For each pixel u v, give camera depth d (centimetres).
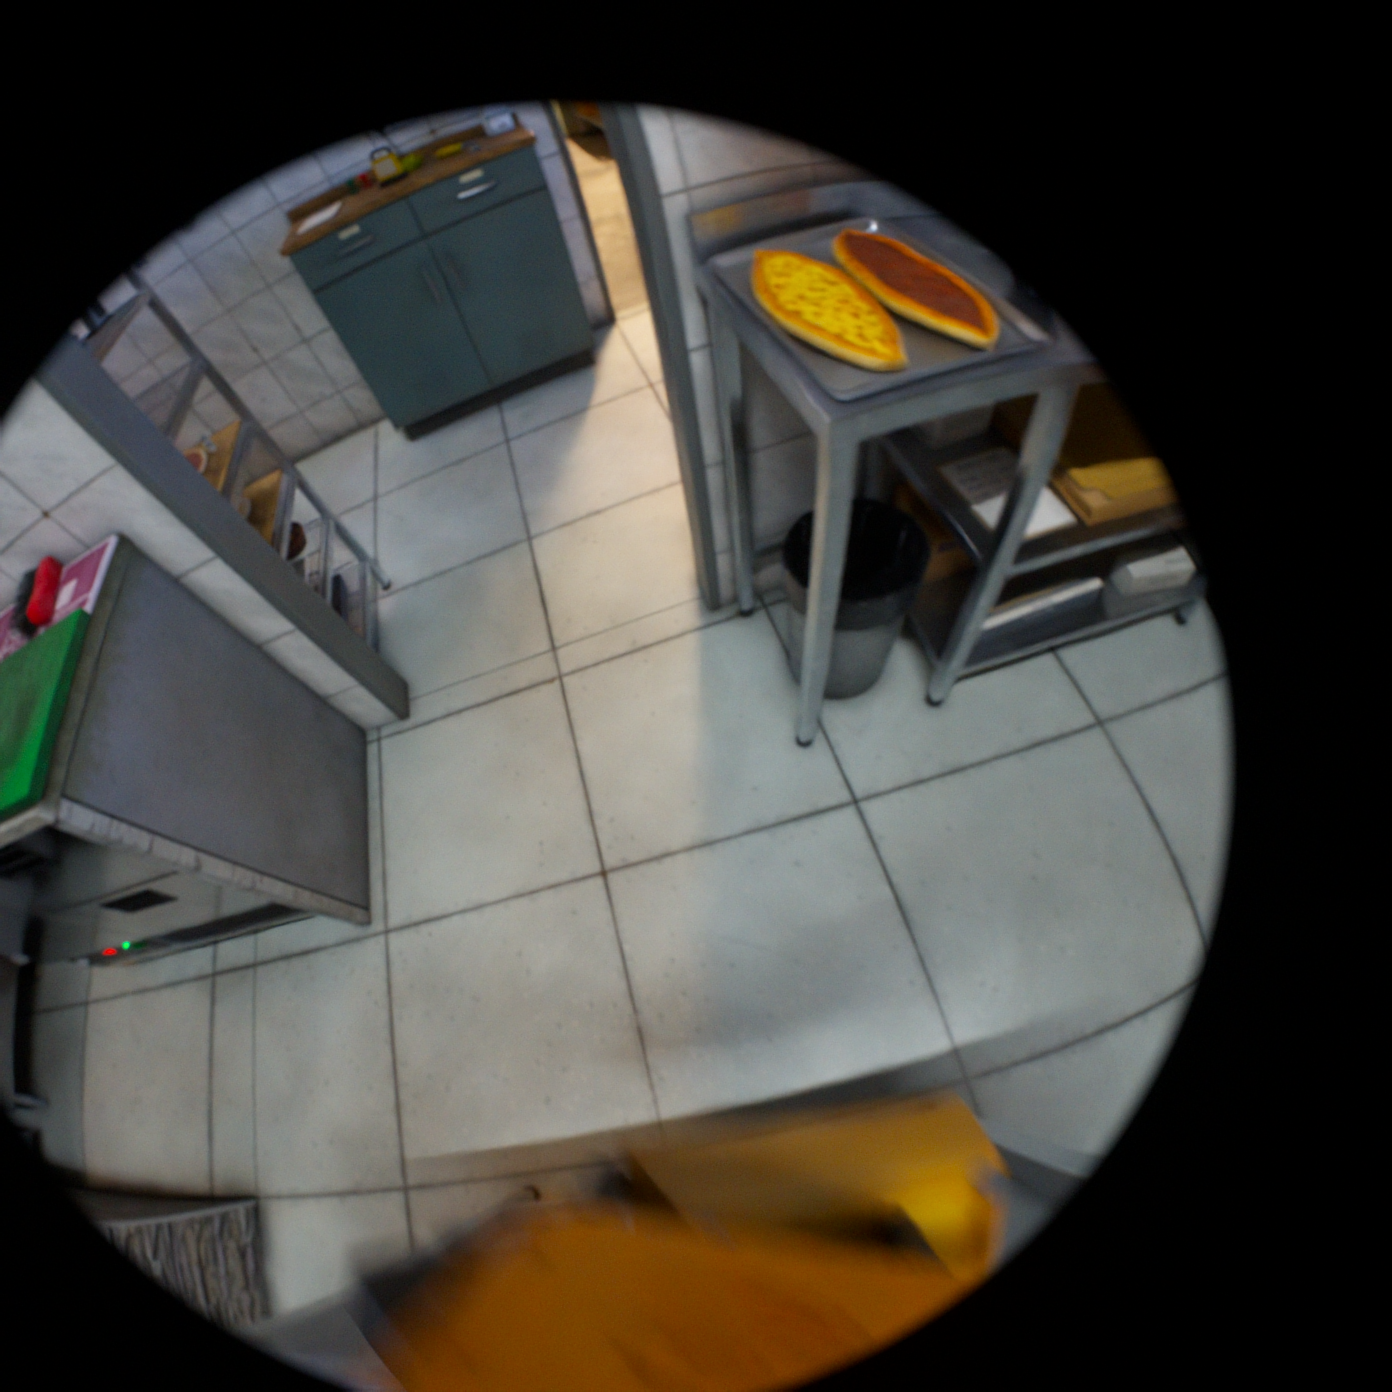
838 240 71.6
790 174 71.6
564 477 202.8
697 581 166.0
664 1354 7.0
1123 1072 89.3
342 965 148.3
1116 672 119.9
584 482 198.5
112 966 158.6
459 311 199.0
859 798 127.5
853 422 60.1
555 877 141.2
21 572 104.3
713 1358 6.9
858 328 62.1
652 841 137.7
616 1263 9.5
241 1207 122.6
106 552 100.1
